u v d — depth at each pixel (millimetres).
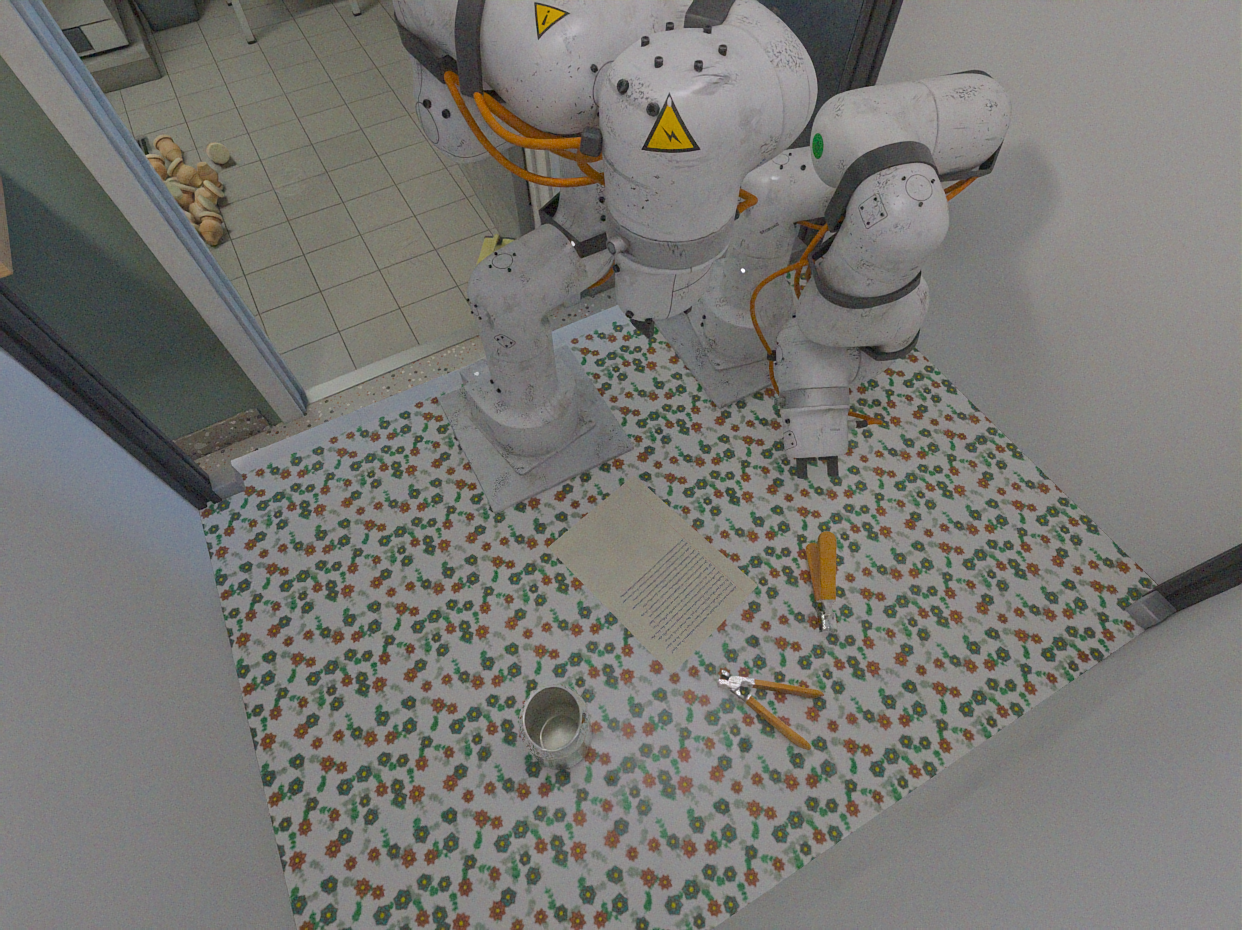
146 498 711
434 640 751
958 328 884
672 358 964
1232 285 589
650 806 662
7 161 1140
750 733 696
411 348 2044
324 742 696
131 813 465
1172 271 627
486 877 632
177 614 661
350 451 885
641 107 312
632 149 328
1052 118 667
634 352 970
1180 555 737
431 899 623
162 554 688
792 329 732
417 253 2272
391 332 2084
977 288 831
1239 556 651
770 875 630
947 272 862
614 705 712
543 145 363
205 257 1508
